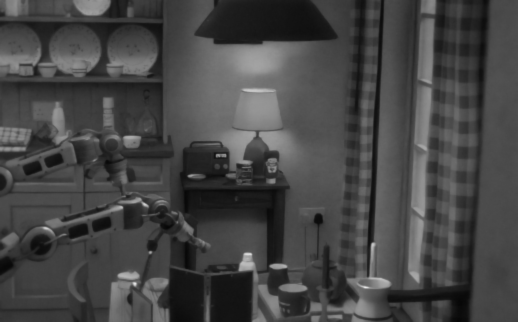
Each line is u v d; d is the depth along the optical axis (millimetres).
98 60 5376
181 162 5597
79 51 5378
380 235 5547
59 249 5150
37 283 5171
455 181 3711
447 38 3724
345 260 5513
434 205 3897
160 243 5204
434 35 3797
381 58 5365
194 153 5428
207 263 5727
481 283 648
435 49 3801
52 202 5098
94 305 5227
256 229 5720
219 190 5310
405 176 5441
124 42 5403
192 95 5531
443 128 3778
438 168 3833
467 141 3672
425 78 5261
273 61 5545
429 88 5416
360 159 5321
